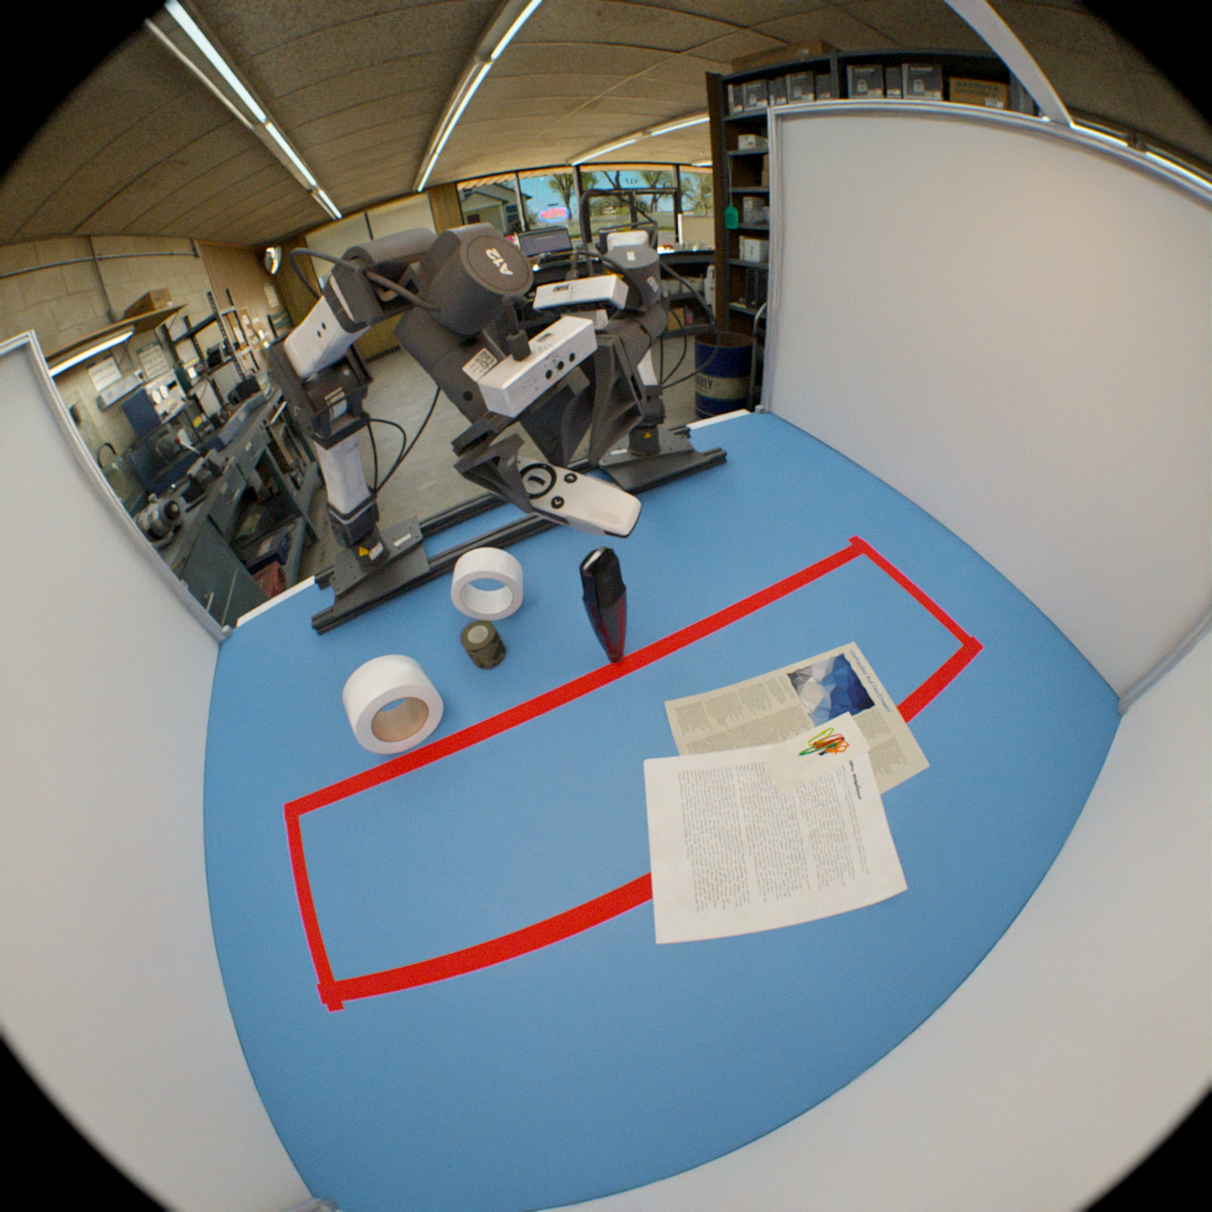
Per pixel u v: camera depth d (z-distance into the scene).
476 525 0.822
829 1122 0.165
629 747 0.509
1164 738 0.231
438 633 0.650
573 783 0.483
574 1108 0.231
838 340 0.741
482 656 0.574
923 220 0.414
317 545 2.270
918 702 0.498
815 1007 0.286
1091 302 0.251
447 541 0.799
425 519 0.806
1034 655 0.508
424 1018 0.295
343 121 1.102
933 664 0.531
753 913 0.367
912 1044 0.214
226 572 1.144
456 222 4.686
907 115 0.277
